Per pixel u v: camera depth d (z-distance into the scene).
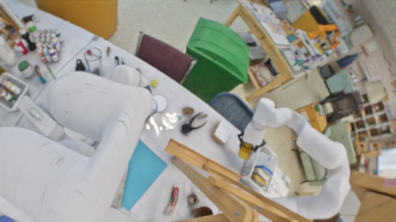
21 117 0.615
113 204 0.666
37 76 0.607
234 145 0.900
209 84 1.210
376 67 1.846
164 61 0.892
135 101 0.169
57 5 0.879
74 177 0.111
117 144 0.139
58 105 0.158
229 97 0.933
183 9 2.045
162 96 0.815
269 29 1.254
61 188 0.103
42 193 0.099
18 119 0.609
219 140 0.833
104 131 0.161
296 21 2.621
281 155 2.010
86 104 0.156
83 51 0.757
